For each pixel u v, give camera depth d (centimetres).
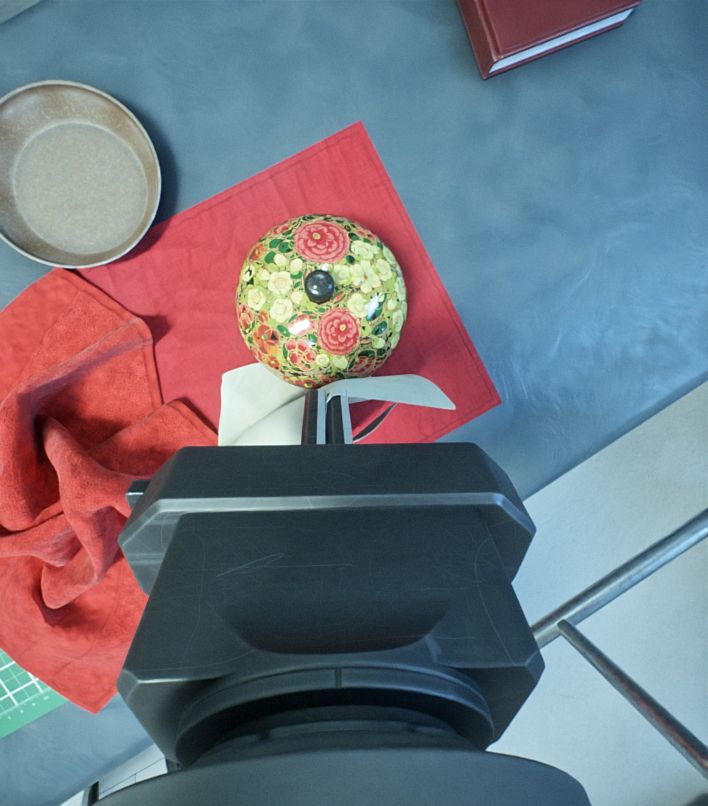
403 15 36.2
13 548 29.8
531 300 39.4
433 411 39.2
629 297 40.3
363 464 11.4
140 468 34.8
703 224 40.5
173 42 34.6
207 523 9.8
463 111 37.4
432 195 37.7
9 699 37.4
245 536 9.5
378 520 10.0
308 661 6.6
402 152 37.1
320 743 5.8
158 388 36.2
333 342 28.2
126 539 10.7
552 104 38.1
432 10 36.4
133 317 35.1
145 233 35.5
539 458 40.8
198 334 36.6
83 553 35.3
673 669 129.7
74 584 32.7
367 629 7.6
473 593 8.5
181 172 35.5
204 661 7.2
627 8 35.7
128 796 5.1
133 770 54.2
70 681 37.4
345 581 8.6
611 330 40.4
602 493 122.5
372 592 8.4
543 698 126.1
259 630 7.6
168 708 7.7
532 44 35.1
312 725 6.3
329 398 17.2
